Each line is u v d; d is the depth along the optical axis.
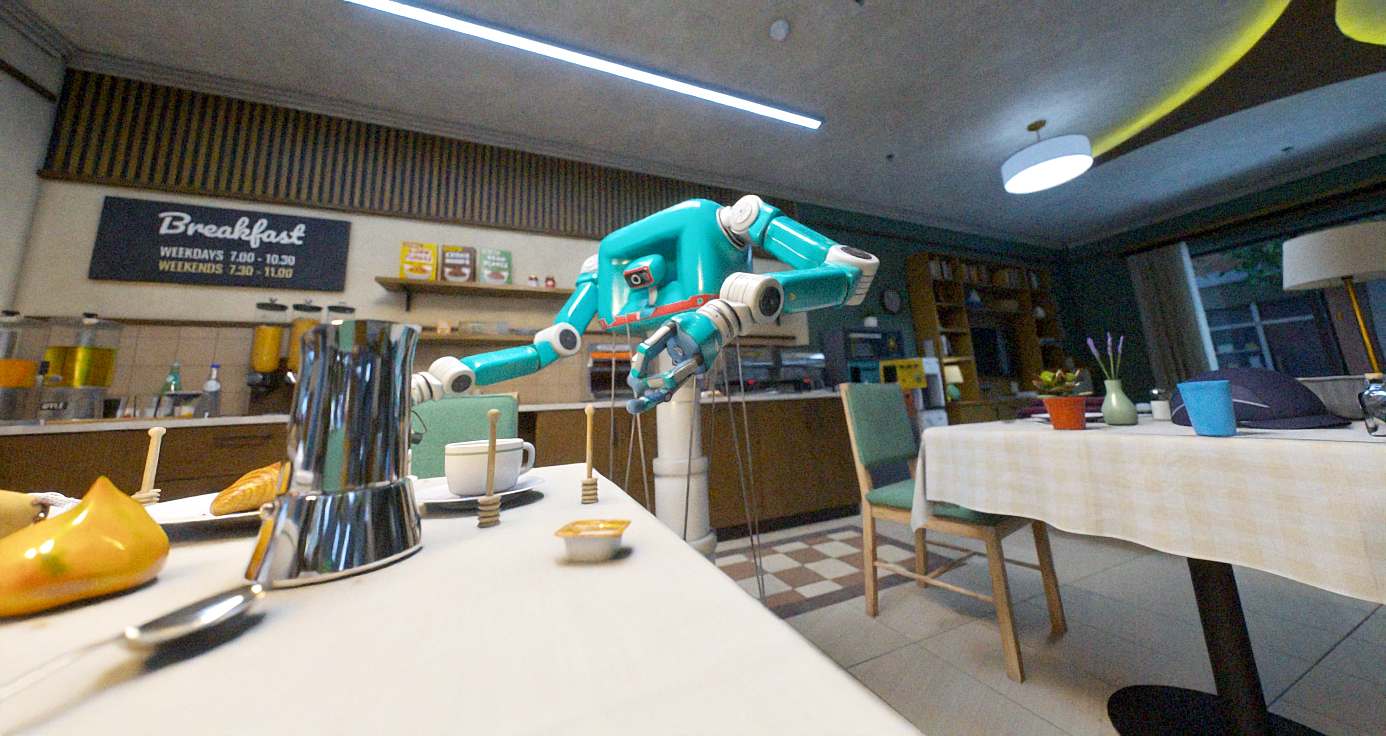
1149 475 0.784
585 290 1.196
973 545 2.277
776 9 2.151
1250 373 0.854
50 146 2.123
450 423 1.121
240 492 0.451
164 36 2.136
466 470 0.459
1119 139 3.438
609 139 3.122
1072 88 2.824
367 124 2.705
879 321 4.233
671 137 3.134
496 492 0.477
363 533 0.285
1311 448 0.626
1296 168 4.060
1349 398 0.881
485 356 0.920
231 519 0.386
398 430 0.322
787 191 3.983
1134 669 1.225
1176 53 2.567
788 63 2.499
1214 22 2.358
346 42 2.220
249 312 2.323
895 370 3.954
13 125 1.978
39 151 2.084
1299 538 0.630
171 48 2.205
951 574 1.926
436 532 0.373
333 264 2.494
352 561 0.276
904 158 3.562
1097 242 5.556
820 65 2.526
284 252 2.412
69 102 2.170
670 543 0.309
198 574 0.295
